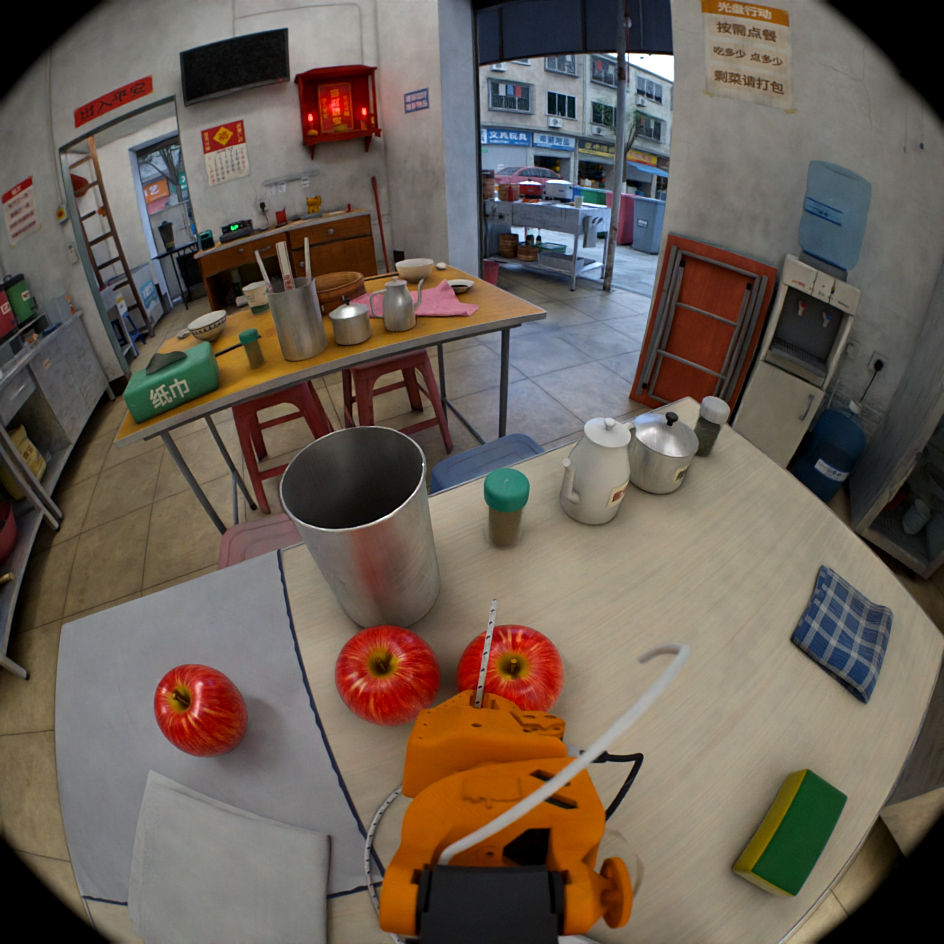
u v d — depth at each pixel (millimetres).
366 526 223
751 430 1366
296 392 1199
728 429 525
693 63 833
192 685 209
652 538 386
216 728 198
